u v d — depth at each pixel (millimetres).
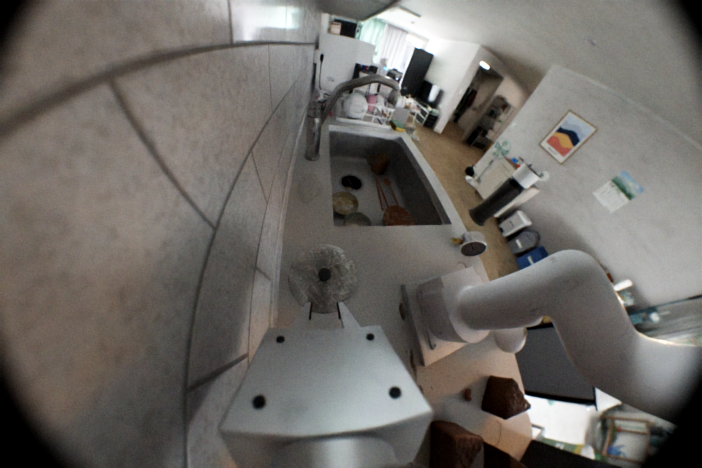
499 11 799
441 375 213
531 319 113
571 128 1003
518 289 135
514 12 681
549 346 390
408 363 226
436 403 177
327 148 575
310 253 322
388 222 664
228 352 83
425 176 618
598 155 764
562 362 292
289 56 235
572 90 874
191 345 51
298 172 466
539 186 1506
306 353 76
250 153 150
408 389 51
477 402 174
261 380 51
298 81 390
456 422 151
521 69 1836
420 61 3427
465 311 204
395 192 806
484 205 1723
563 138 1122
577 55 555
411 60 3426
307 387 52
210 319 74
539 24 604
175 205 56
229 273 109
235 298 113
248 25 81
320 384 55
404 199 762
